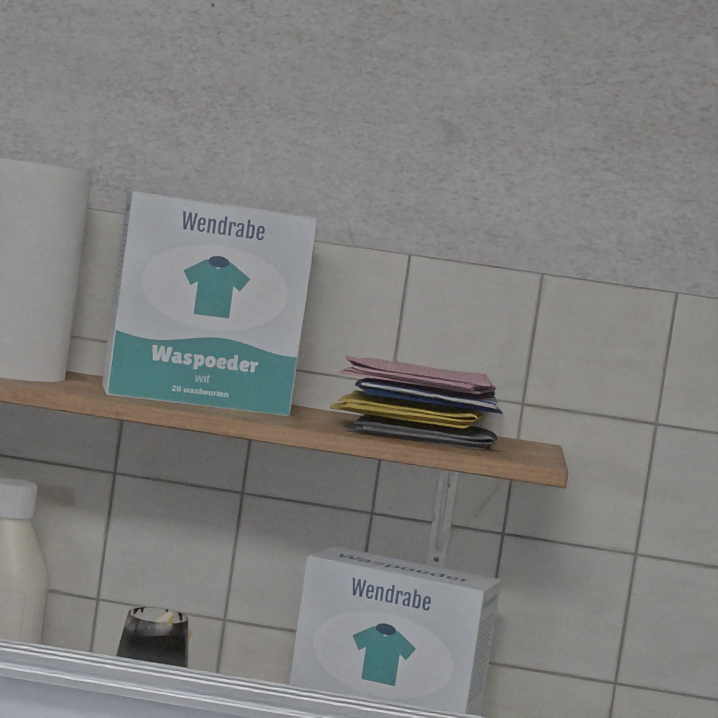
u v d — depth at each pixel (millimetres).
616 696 1881
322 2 1866
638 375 1858
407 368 1769
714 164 1837
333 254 1881
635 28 1837
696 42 1832
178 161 1891
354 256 1879
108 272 1905
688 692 1874
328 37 1867
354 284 1881
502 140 1857
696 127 1837
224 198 1888
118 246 1902
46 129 1902
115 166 1897
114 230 1902
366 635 1758
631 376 1859
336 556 1793
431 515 1888
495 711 1894
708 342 1849
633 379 1859
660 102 1839
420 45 1859
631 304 1854
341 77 1869
